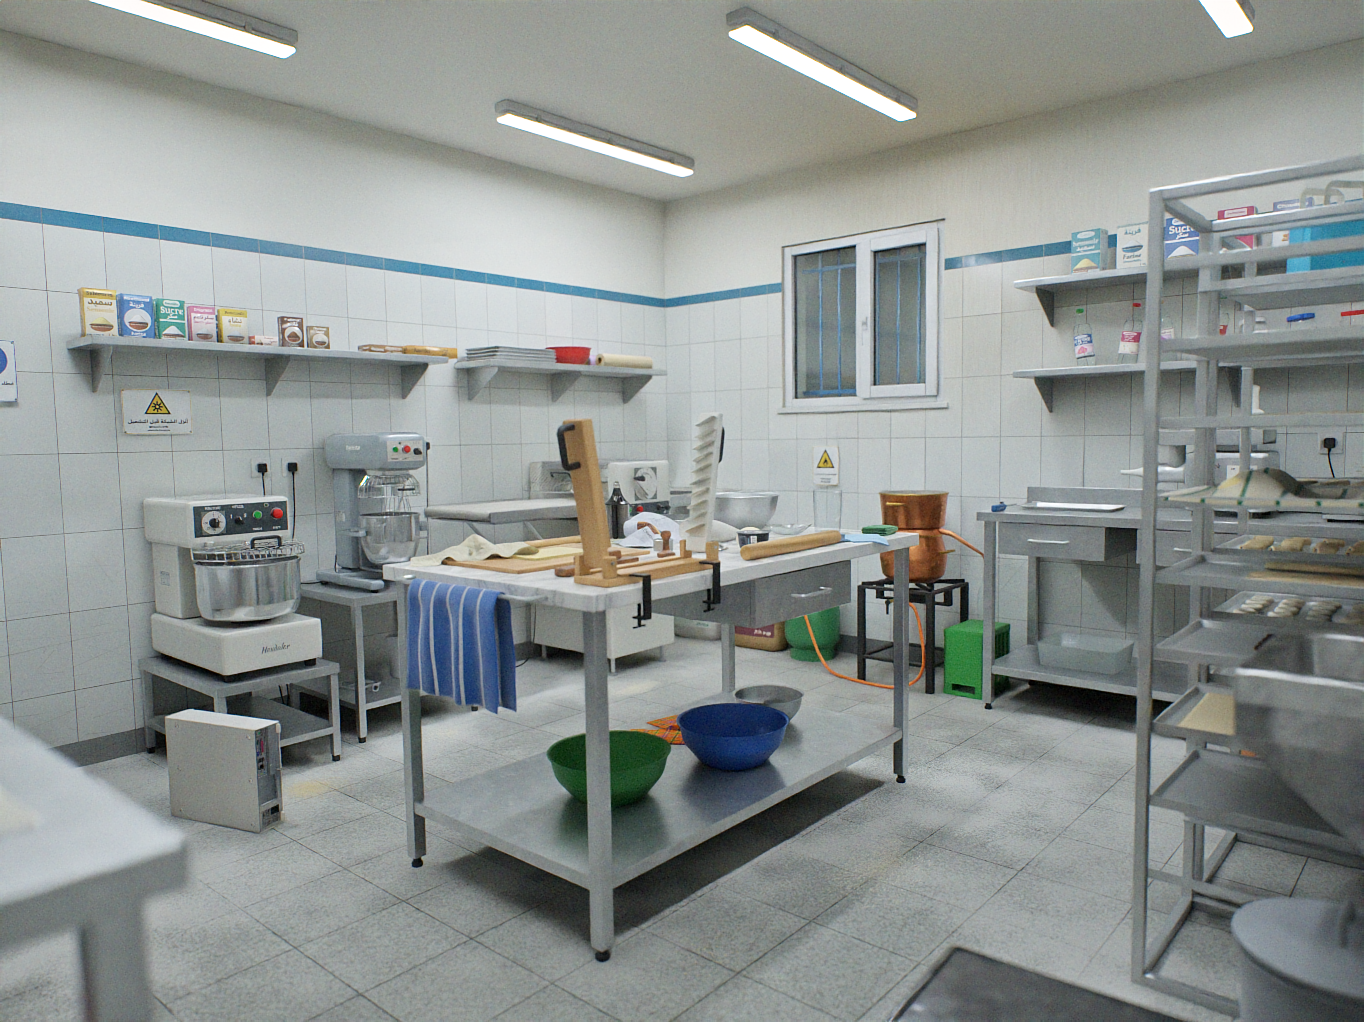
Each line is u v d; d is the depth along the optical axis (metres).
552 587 2.215
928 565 4.510
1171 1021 1.289
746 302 5.589
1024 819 2.993
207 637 3.400
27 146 3.412
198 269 3.872
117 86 3.622
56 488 3.524
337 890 2.594
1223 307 3.969
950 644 4.406
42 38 3.417
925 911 2.429
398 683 4.168
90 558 3.619
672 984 2.124
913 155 4.831
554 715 4.196
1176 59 3.781
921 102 4.227
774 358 5.487
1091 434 4.356
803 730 3.288
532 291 5.193
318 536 4.313
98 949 0.720
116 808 0.808
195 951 2.294
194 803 3.082
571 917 2.428
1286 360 2.386
